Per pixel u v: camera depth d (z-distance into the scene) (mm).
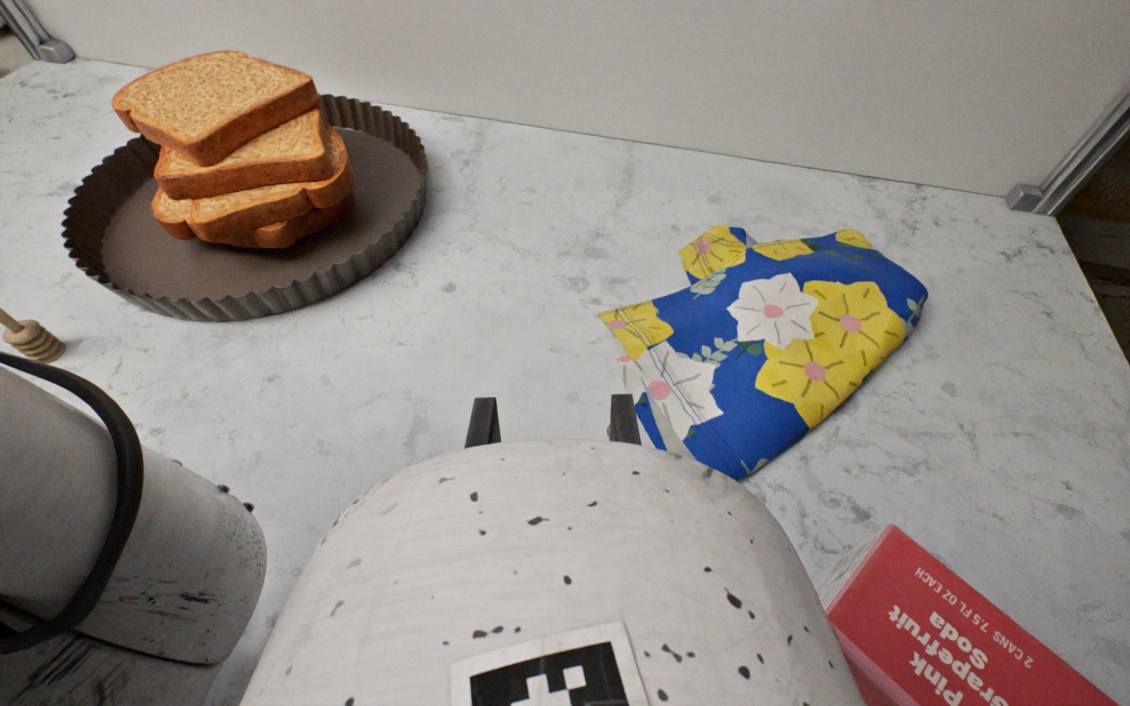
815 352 355
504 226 458
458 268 426
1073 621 279
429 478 69
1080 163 445
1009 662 189
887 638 193
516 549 56
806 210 482
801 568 69
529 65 506
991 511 314
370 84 560
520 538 57
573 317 397
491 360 371
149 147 479
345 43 530
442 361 370
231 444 328
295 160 379
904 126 472
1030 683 186
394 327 387
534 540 57
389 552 60
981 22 402
